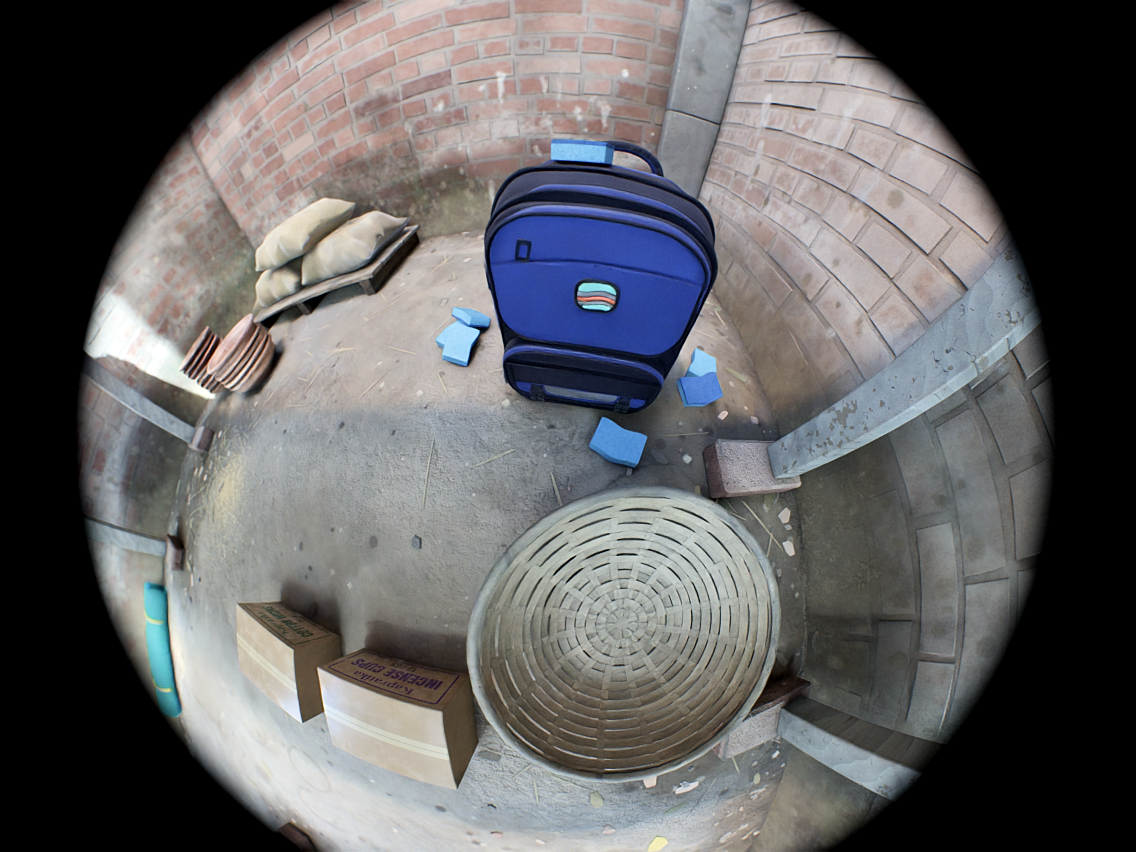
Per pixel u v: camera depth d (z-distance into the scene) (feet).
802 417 1.430
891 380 0.500
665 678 0.944
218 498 1.148
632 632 1.121
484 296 2.256
